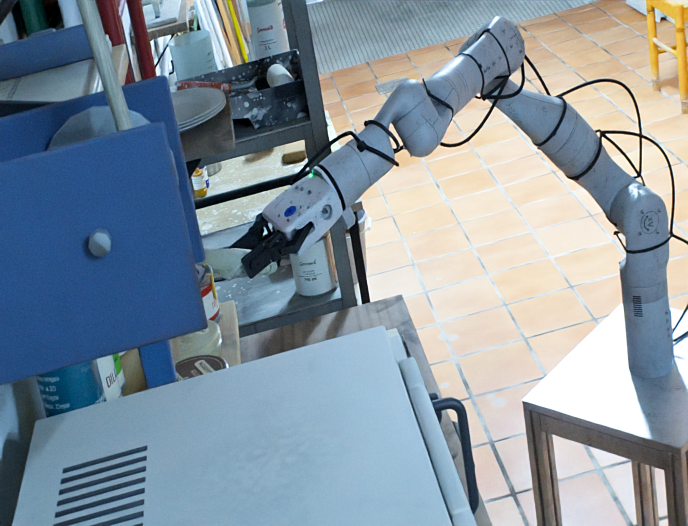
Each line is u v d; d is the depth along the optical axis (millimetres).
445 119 1811
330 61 7615
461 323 4189
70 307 592
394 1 8250
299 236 1695
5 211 572
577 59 6593
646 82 6006
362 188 1759
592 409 2223
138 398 982
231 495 828
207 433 909
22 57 1146
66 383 1014
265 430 894
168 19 2889
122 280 591
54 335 595
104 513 841
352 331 2319
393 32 7805
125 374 1242
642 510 2705
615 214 2204
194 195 3381
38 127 648
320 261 2440
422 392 897
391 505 777
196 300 600
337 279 2485
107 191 576
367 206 5352
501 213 4958
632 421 2161
